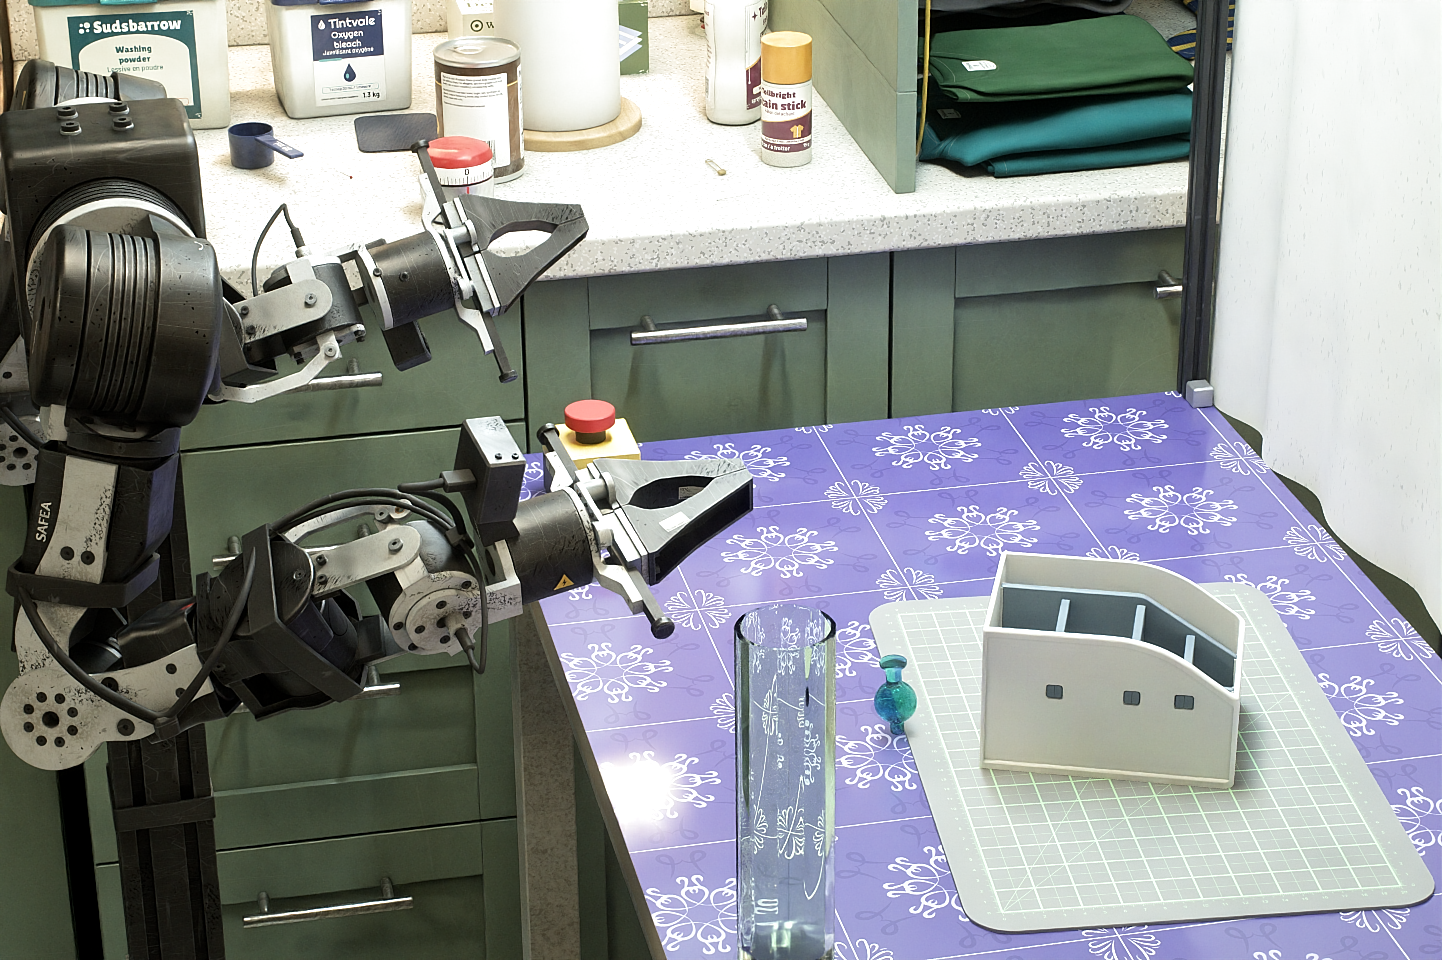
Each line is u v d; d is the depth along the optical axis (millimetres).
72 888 2923
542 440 1846
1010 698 2107
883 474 2567
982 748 2125
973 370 2776
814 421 2765
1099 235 2739
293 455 2669
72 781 3233
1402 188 2282
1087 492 2531
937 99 2858
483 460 1698
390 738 2808
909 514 2498
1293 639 2300
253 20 3099
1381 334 2341
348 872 2846
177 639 1745
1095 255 2746
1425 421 2316
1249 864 2017
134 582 1764
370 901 2817
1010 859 2025
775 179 2737
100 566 1742
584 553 1758
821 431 2646
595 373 2703
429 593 1728
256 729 2777
